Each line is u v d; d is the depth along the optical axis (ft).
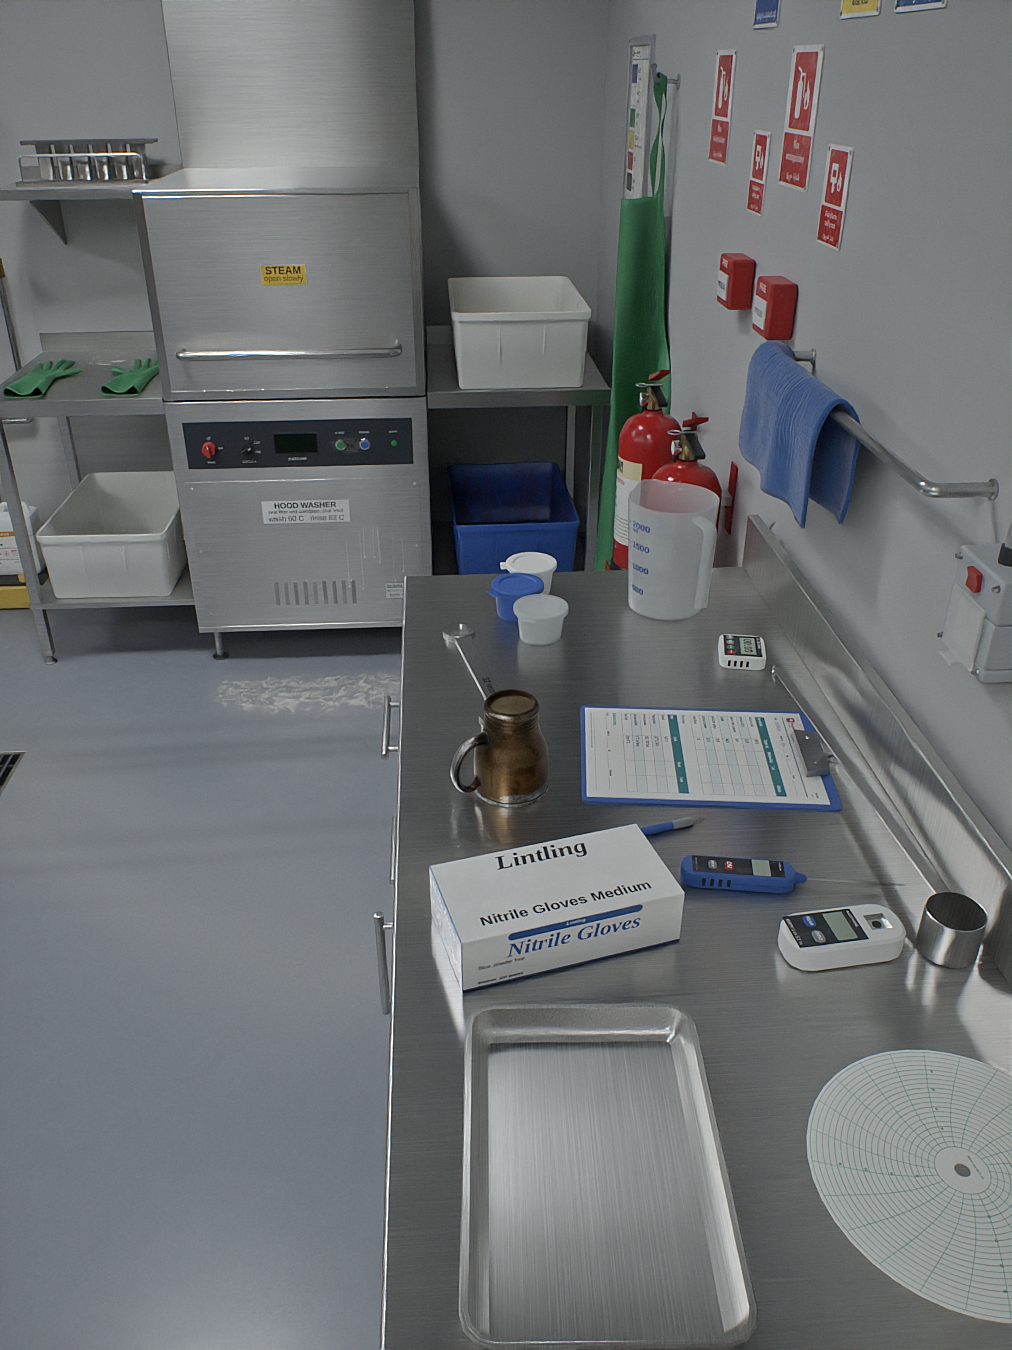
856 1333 2.514
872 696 4.500
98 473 12.462
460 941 3.354
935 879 3.684
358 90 10.859
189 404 10.044
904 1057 3.214
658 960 3.575
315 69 10.743
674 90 8.200
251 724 10.399
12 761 9.931
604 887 3.570
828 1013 3.371
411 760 4.608
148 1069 6.820
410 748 4.689
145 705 10.712
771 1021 3.344
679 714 4.902
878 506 4.691
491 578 6.236
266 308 9.663
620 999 3.426
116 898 8.227
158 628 12.178
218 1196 6.049
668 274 8.630
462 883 3.589
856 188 4.804
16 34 10.715
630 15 9.802
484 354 10.184
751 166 6.308
